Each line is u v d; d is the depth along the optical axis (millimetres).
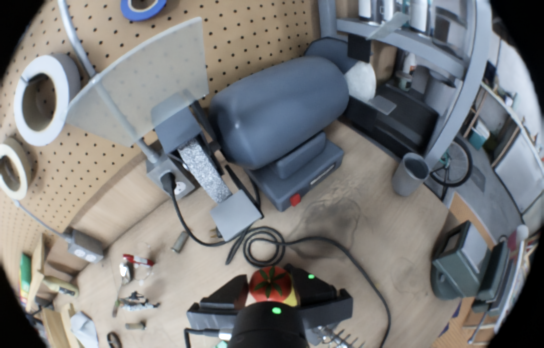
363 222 277
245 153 198
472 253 101
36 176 103
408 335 127
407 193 269
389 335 143
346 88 224
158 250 309
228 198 186
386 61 582
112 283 261
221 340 192
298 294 131
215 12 179
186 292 251
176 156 157
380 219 271
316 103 204
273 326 80
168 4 132
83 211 237
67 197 177
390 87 557
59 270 203
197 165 154
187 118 142
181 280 266
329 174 339
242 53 255
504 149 582
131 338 175
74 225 227
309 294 126
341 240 268
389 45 515
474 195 857
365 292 206
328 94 208
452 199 944
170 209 367
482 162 978
